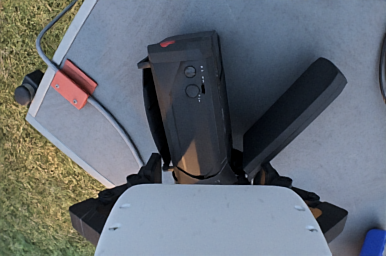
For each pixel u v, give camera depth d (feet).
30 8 2.730
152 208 0.403
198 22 0.702
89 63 0.804
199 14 0.692
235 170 0.713
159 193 0.459
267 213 0.385
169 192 0.463
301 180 0.863
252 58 0.721
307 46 0.679
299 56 0.695
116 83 0.820
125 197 0.448
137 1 0.700
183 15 0.700
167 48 0.556
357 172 0.815
